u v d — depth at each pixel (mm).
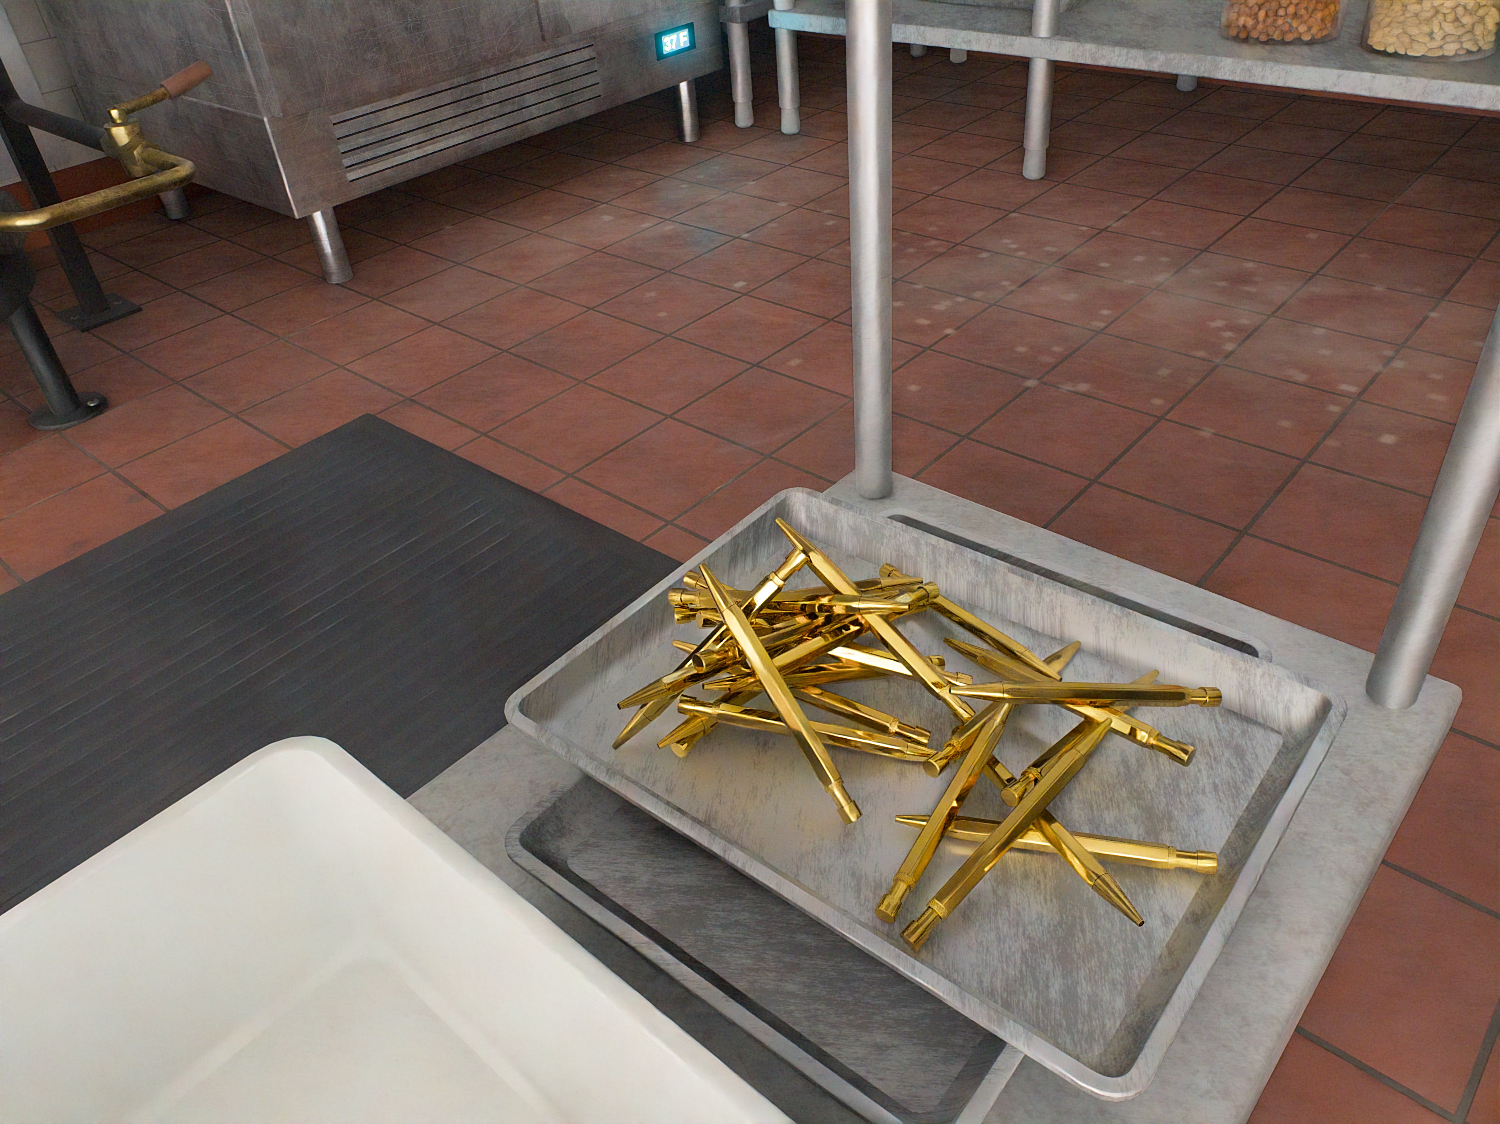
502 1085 451
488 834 560
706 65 2050
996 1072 419
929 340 1399
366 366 1454
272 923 472
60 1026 415
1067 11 1823
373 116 1602
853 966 482
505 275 1668
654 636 623
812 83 2411
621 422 1289
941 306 1475
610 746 563
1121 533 1052
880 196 648
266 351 1513
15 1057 405
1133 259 1552
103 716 939
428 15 1559
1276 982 467
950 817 491
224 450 1303
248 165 1588
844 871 492
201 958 451
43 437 1360
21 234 1112
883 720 544
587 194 1935
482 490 1182
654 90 1978
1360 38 1564
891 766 539
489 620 1006
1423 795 785
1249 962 475
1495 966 679
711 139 2139
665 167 2023
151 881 425
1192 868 475
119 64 1708
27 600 1081
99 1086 434
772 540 687
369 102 1591
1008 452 1179
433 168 1704
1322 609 947
